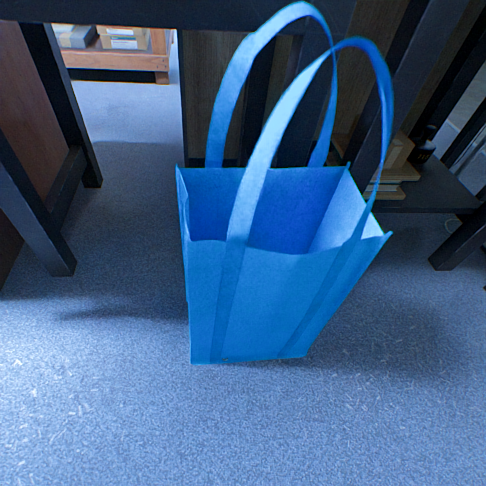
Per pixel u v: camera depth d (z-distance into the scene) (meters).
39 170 1.000
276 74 0.878
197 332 0.562
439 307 0.828
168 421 0.612
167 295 0.808
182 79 0.876
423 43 0.425
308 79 0.222
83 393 0.638
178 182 0.468
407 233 1.017
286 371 0.691
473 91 1.918
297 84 0.235
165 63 1.615
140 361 0.689
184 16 0.379
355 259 0.413
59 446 0.575
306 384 0.674
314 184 0.499
